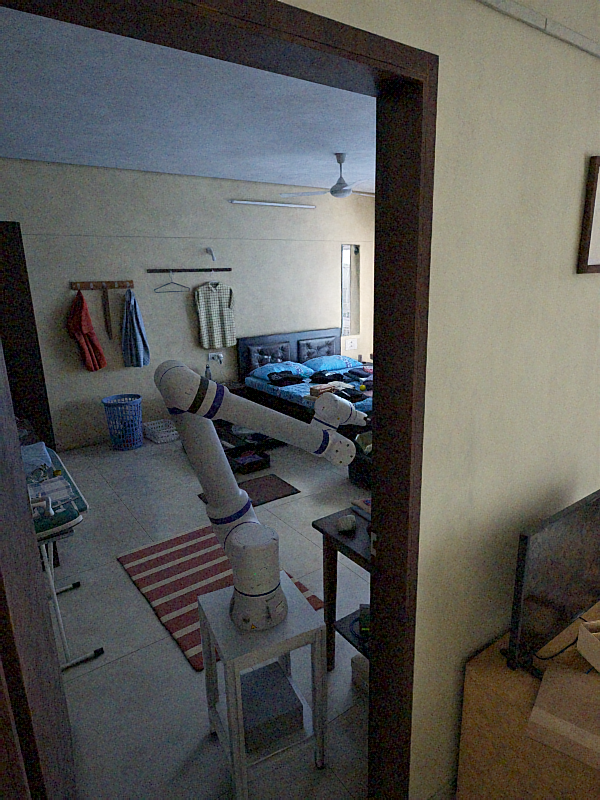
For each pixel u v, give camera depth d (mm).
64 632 2430
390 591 1317
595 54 1275
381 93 1031
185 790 1668
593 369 1628
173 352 5492
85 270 4811
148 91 2839
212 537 3259
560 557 1409
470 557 1411
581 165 1350
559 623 1496
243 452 4570
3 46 2250
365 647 1925
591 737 1229
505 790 1428
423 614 1329
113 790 1674
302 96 2984
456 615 1428
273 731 1660
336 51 844
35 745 930
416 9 924
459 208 1099
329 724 1897
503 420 1372
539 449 1522
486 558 1464
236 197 5560
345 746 1808
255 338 5981
